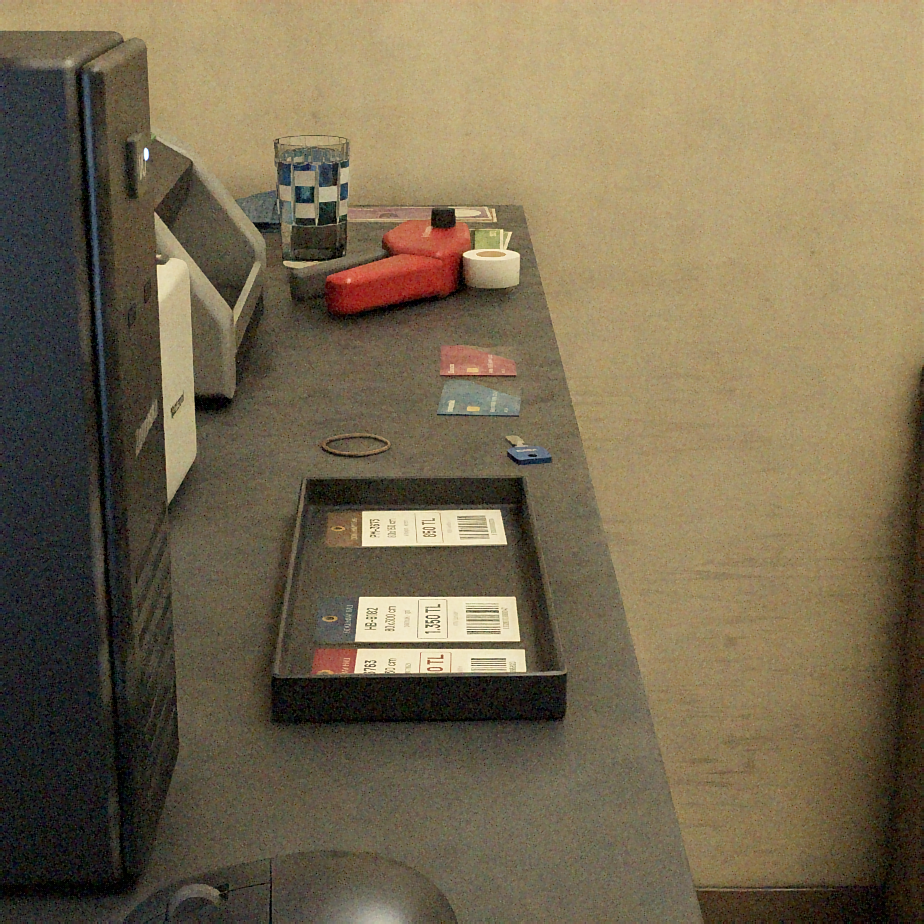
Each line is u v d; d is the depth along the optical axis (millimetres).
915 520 2136
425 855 695
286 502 1074
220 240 1465
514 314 1520
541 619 898
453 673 796
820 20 1975
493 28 1972
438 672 797
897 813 2221
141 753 652
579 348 2078
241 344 1312
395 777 754
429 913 603
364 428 1215
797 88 1996
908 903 2169
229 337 1238
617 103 1998
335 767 762
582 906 661
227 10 1963
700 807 2251
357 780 751
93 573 625
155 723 685
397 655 856
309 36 1972
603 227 2038
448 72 1985
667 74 1990
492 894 669
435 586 941
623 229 2039
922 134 2013
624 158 2016
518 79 1989
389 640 873
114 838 655
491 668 843
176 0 1959
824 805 2253
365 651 861
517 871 684
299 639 876
